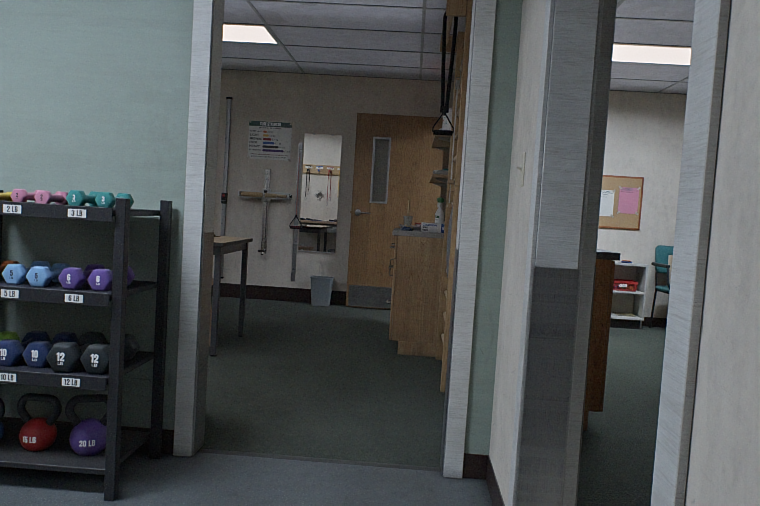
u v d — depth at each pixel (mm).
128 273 2356
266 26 5118
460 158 3719
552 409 1896
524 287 1956
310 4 4508
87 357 2196
